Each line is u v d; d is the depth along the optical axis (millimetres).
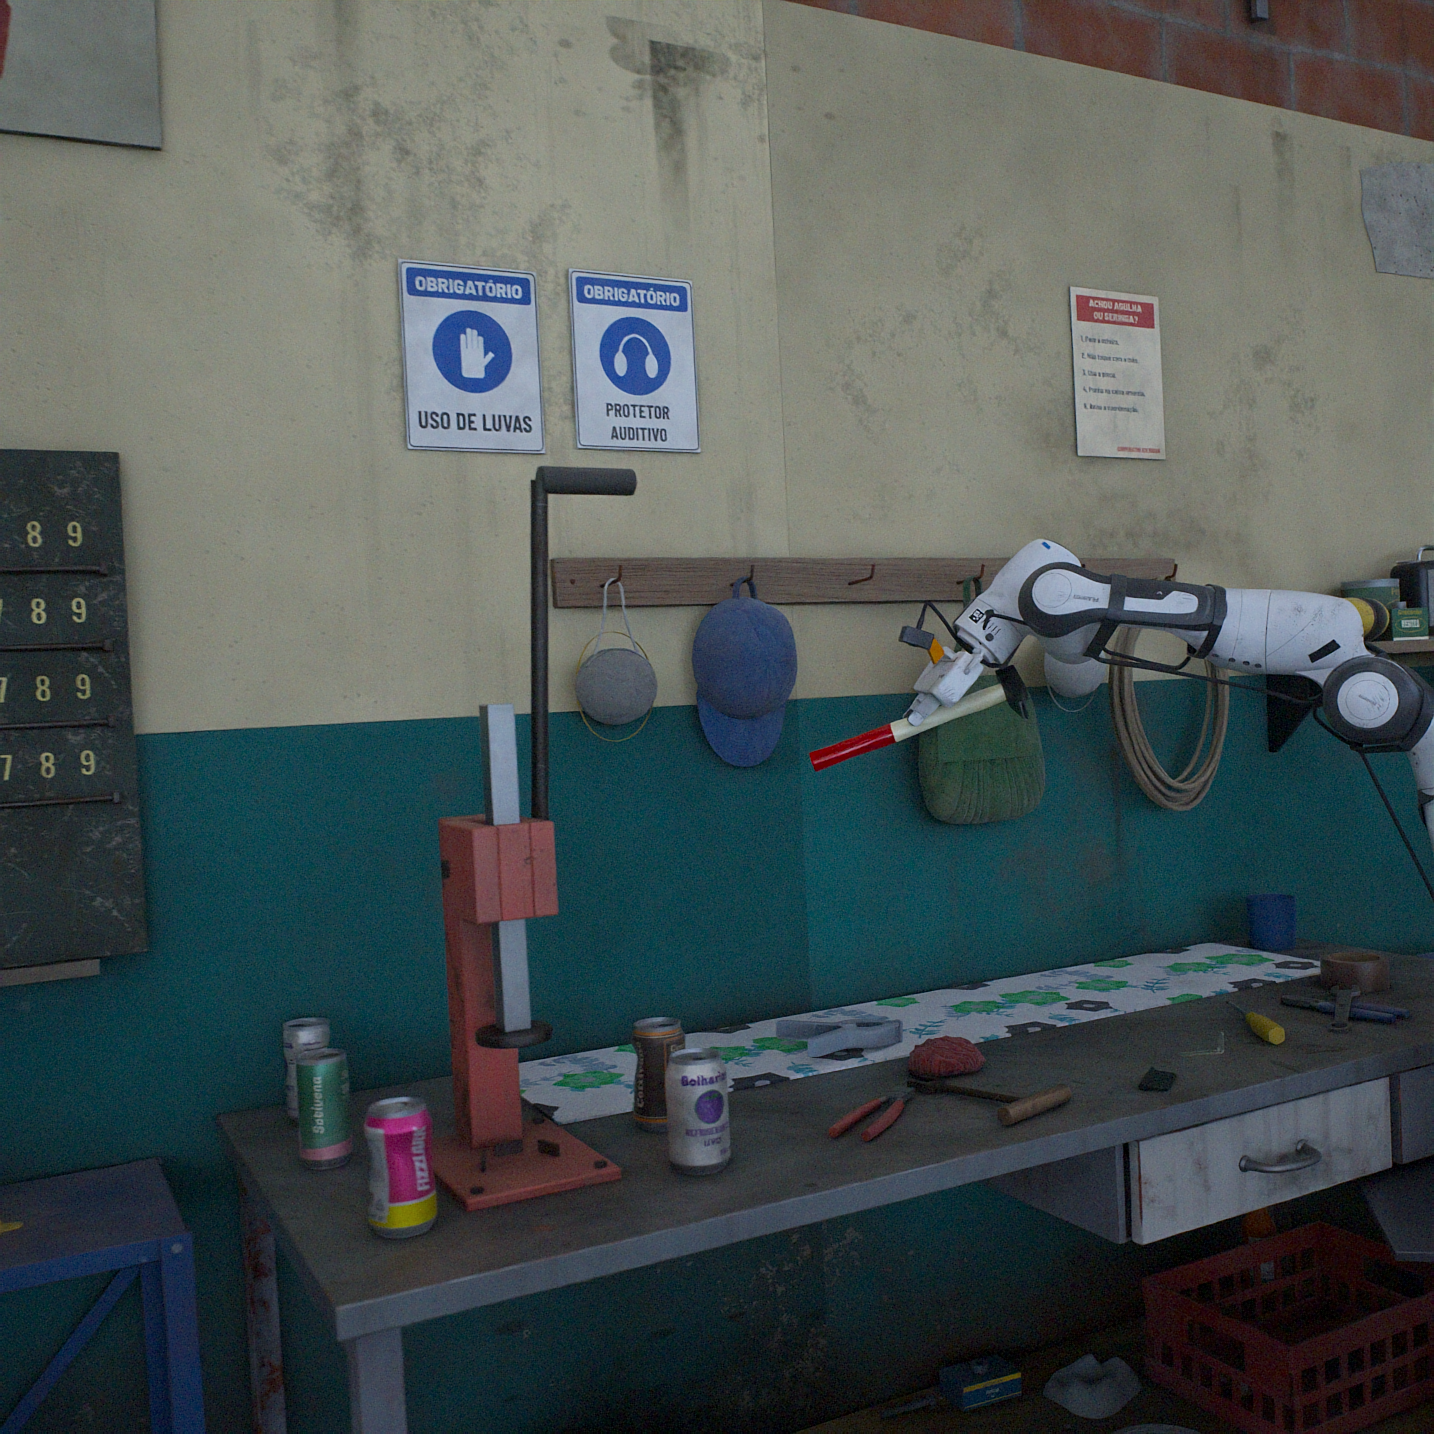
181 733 1805
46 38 1721
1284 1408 2150
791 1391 2221
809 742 2239
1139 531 2565
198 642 1815
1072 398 2493
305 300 1879
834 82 2265
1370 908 2852
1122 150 2550
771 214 2210
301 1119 1571
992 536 2409
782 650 2073
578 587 2034
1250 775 2694
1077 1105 1670
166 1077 1795
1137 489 2563
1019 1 2460
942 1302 2356
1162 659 2590
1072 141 2495
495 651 2000
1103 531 2525
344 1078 1583
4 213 1711
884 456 2307
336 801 1896
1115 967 2425
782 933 2215
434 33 1960
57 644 1693
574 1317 2052
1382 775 2870
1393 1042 1870
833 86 2264
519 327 2012
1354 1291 2410
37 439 1728
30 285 1725
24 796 1693
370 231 1919
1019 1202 2432
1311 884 2772
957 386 2376
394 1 1934
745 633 2053
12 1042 1713
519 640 2017
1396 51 2926
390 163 1932
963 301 2382
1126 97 2555
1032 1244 2446
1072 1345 2419
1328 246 2803
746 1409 2183
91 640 1728
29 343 1724
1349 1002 2013
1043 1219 2457
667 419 2120
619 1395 2084
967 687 1911
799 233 2234
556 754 2041
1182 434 2615
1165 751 2592
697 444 2144
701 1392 2147
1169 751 2596
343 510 1902
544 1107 1758
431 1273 1267
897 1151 1539
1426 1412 2136
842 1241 2265
